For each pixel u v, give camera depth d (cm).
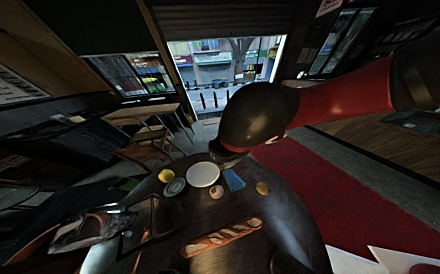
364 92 10.9
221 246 25.6
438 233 80.6
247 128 10.8
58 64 165.5
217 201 34.5
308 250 23.9
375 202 101.1
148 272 23.0
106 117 133.4
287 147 179.2
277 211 30.8
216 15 154.4
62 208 82.5
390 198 103.3
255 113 9.3
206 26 160.7
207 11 149.2
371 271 32.0
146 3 130.8
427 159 107.0
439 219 87.6
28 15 127.4
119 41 157.0
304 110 11.6
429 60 7.6
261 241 25.8
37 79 148.8
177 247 26.0
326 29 194.4
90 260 25.3
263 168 44.4
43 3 122.4
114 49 162.7
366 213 94.5
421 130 108.6
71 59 163.8
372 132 138.0
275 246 24.9
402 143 118.5
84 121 148.1
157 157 113.2
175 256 24.7
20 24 131.2
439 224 85.1
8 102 120.2
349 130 160.0
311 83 193.2
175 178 41.6
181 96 244.9
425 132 105.3
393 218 90.1
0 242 66.9
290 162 150.9
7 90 121.8
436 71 7.5
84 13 132.7
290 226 27.7
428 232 81.5
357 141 154.8
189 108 275.0
